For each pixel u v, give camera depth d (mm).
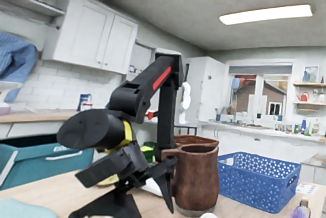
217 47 3735
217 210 427
